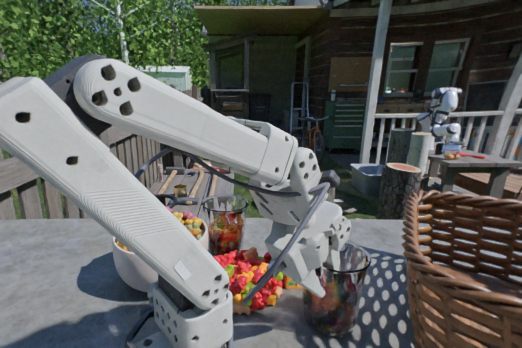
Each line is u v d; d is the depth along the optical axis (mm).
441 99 3014
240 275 367
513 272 430
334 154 5757
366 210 3278
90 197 125
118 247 370
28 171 1078
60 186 119
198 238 397
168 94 132
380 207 1827
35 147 111
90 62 118
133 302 381
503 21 5636
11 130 106
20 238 543
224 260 408
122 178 132
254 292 223
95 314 364
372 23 5600
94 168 124
